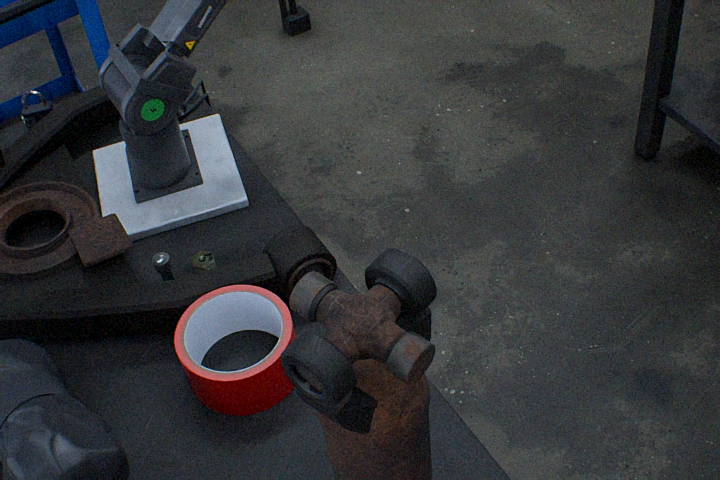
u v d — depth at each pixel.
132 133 0.945
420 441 0.614
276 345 0.793
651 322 1.856
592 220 2.065
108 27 2.810
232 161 1.029
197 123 1.082
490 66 2.485
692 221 2.036
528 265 1.992
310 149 2.313
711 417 1.687
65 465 0.668
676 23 1.885
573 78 2.422
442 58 2.527
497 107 2.363
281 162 2.290
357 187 2.204
